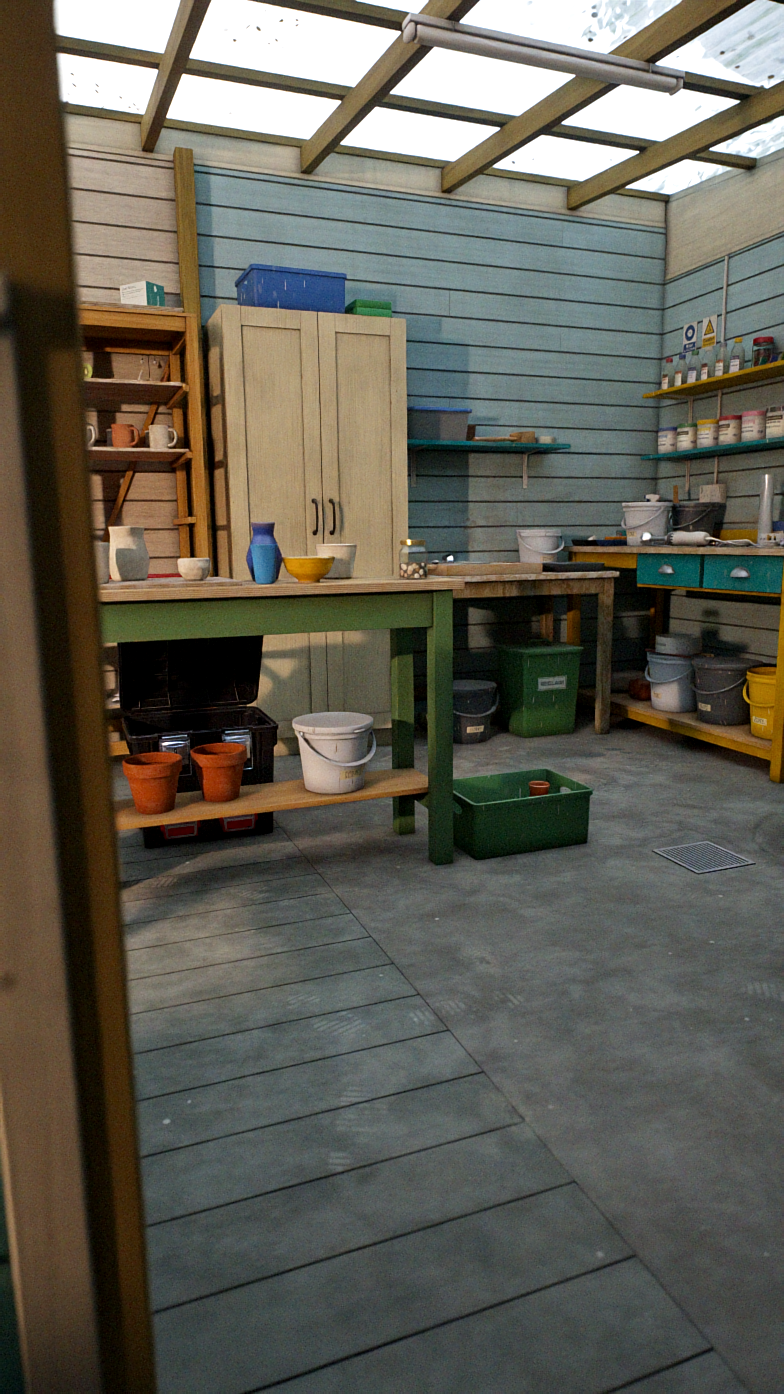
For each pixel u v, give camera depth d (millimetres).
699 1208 1231
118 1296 585
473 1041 1645
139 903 2289
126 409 3721
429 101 3380
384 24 2725
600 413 4534
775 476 3959
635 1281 1112
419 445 4053
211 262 3749
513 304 4269
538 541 4251
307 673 3779
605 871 2467
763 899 2265
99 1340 584
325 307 3625
